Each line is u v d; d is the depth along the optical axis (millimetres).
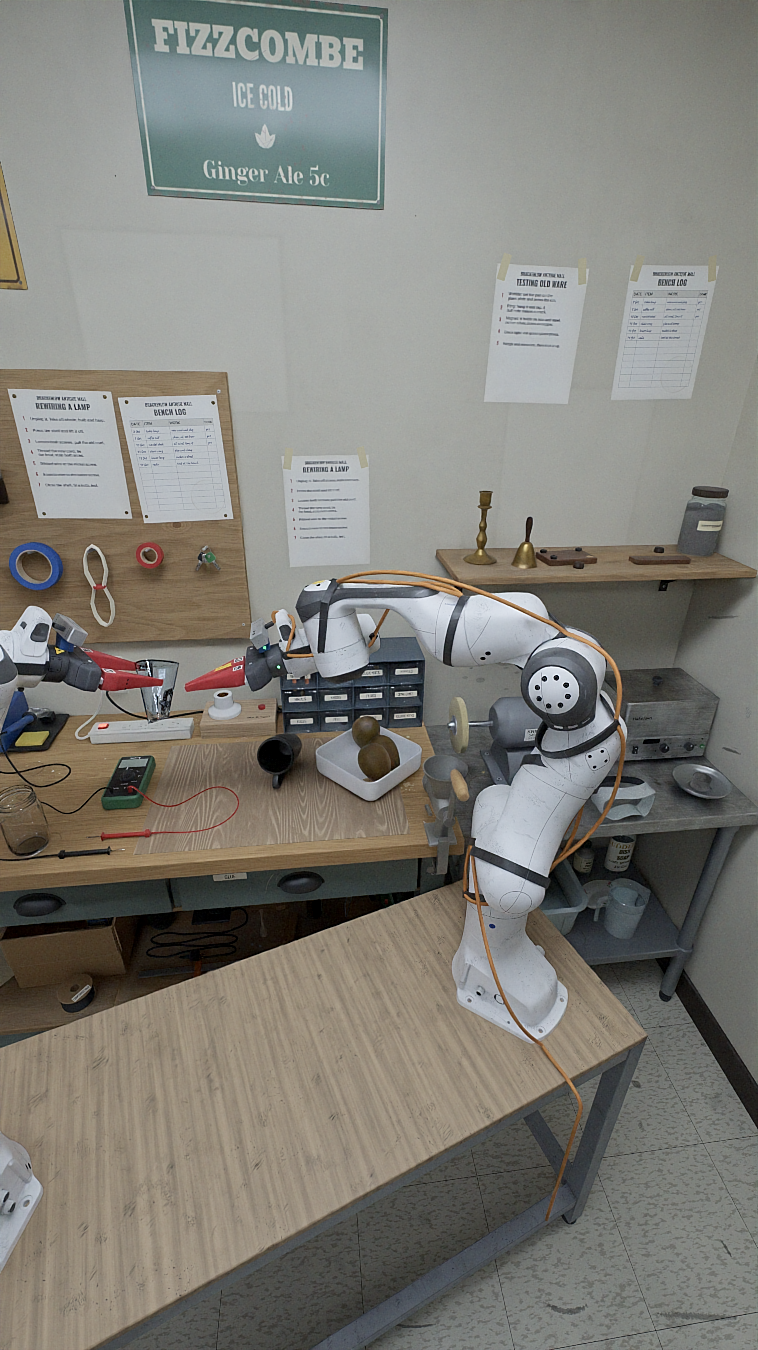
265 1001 1097
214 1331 1219
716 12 1152
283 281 1269
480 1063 1002
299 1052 1015
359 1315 1243
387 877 1315
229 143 1153
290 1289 1277
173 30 1071
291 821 1287
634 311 1377
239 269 1250
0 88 1081
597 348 1405
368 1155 882
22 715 1517
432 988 1124
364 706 1597
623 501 1589
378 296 1303
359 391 1386
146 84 1100
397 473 1484
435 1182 1449
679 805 1507
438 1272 1203
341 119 1156
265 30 1086
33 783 1397
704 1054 1731
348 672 1012
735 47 1179
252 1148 888
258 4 1069
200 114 1128
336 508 1505
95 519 1420
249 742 1560
